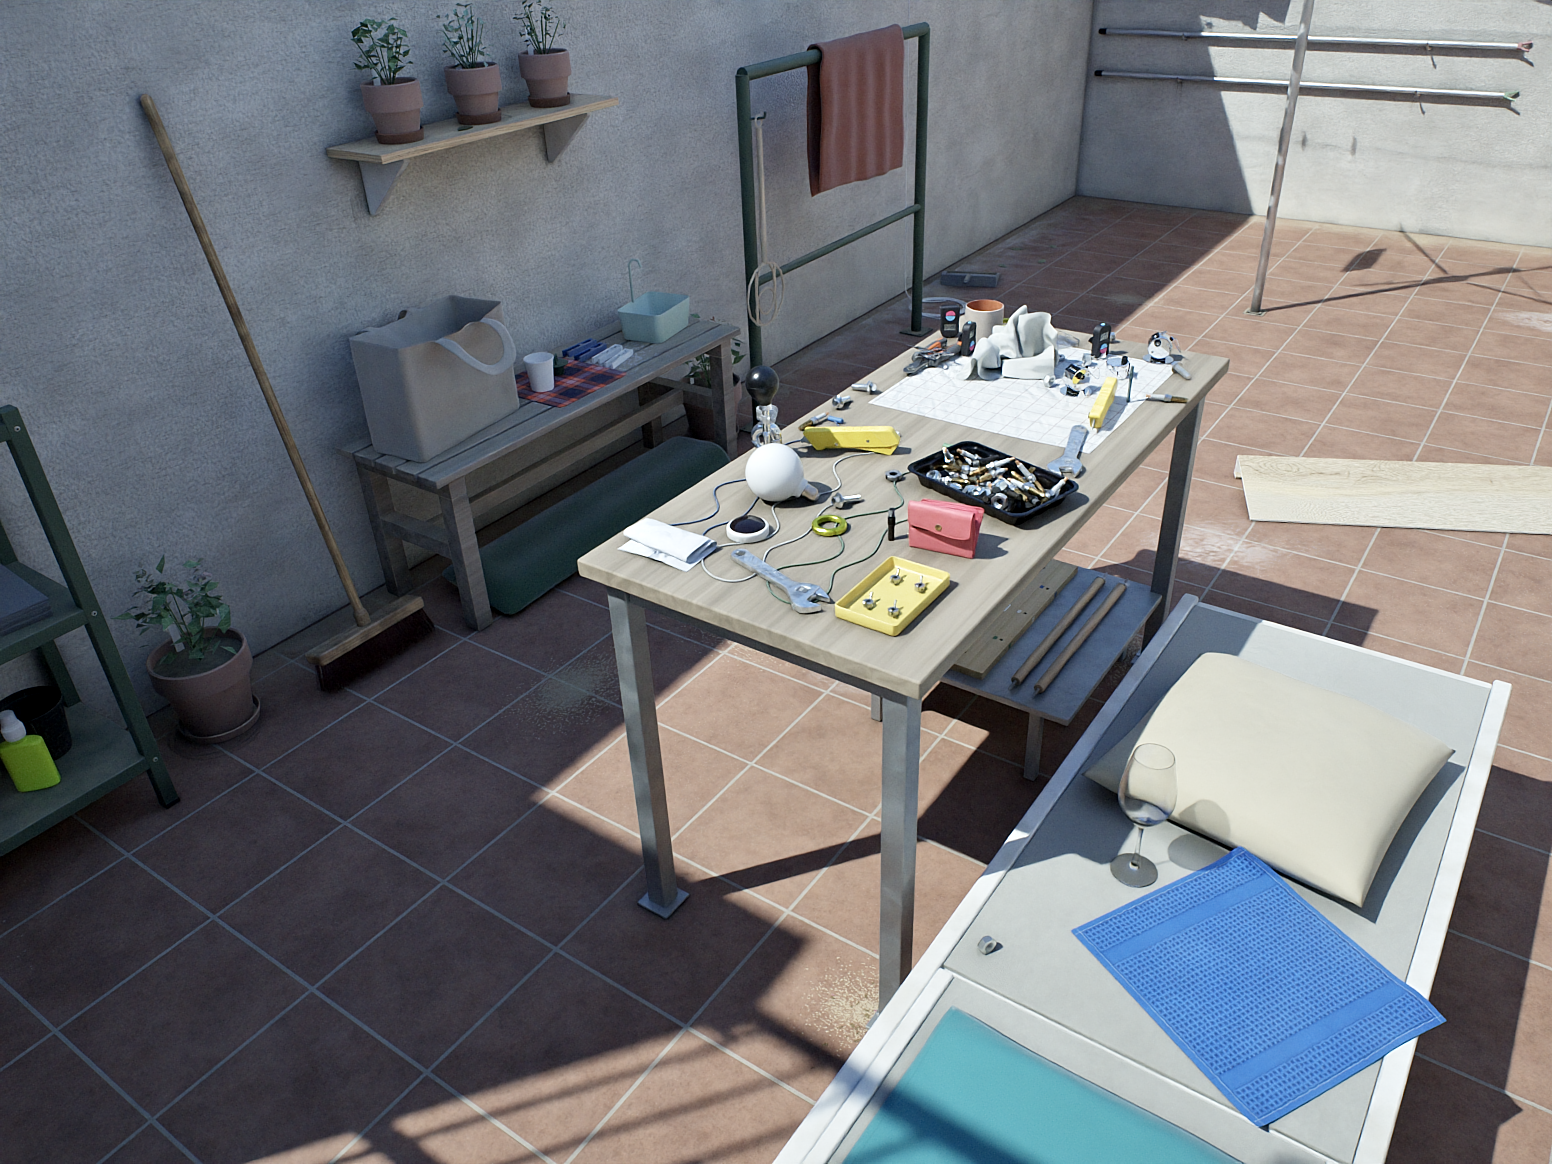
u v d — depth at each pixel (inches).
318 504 105.80
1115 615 101.00
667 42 138.59
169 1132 71.24
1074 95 240.56
